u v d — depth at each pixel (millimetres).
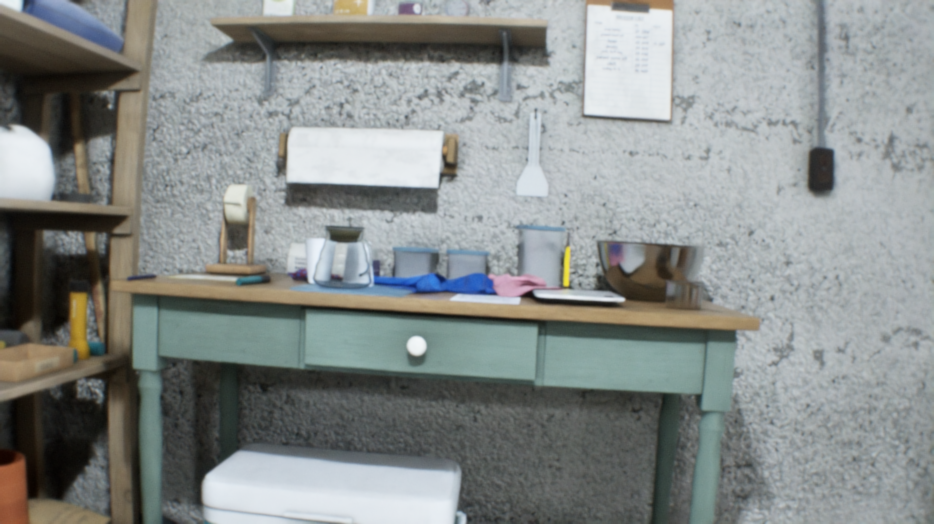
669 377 1458
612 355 1466
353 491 1589
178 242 2100
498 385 2031
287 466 1729
